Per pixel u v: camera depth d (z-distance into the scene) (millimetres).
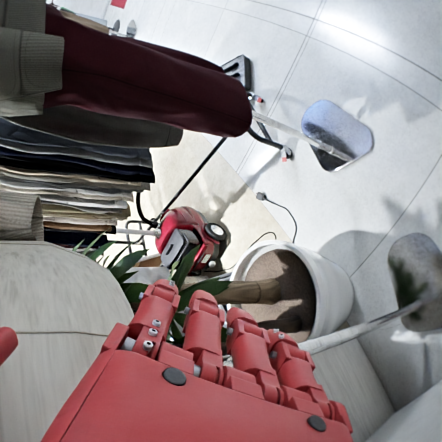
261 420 59
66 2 3827
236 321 124
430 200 669
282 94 1280
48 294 235
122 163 1099
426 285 662
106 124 953
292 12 1149
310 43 1087
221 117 637
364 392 719
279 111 1305
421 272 684
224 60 1670
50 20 456
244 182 1537
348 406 667
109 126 963
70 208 1316
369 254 893
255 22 1397
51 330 208
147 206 2538
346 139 968
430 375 595
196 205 1924
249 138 1502
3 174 1063
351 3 835
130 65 523
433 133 636
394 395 704
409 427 379
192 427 52
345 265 987
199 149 1913
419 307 662
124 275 687
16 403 161
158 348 85
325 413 72
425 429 291
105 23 3929
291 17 1161
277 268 956
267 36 1330
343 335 445
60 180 1136
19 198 346
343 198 1006
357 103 916
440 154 620
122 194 1278
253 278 1054
